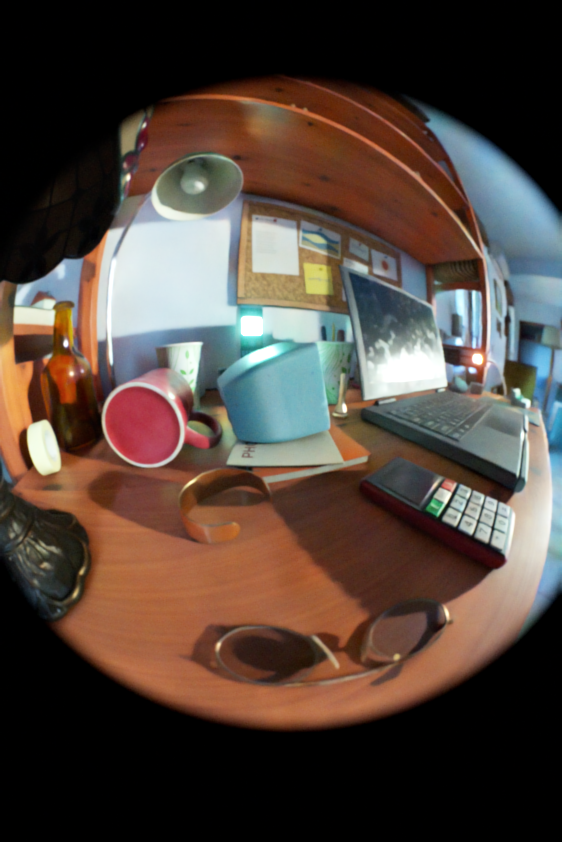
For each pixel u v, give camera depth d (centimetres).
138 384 13.1
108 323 24.5
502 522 6.1
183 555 7.8
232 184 17.7
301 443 18.6
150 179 17.5
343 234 47.5
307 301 49.7
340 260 49.9
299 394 17.4
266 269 42.8
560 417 82.0
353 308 26.6
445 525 7.8
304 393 17.5
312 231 43.7
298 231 42.4
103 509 9.1
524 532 5.3
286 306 47.5
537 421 22.2
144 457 14.8
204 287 39.1
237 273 40.6
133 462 14.3
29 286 14.0
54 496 7.8
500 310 156.3
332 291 51.7
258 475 13.0
